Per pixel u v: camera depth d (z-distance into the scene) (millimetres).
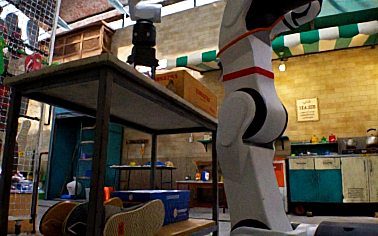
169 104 1024
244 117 718
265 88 778
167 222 1228
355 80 4548
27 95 932
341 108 4571
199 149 5552
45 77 832
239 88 800
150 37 1037
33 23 2457
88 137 6891
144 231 915
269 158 797
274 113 750
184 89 1165
